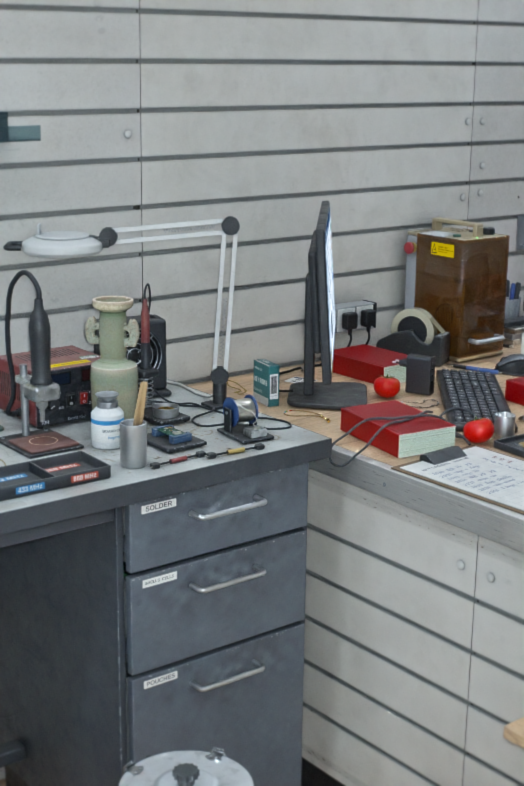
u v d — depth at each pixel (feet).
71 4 8.167
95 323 7.605
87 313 8.737
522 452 7.764
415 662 7.763
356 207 10.049
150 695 7.304
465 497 7.068
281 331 9.844
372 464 7.629
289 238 9.741
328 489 8.180
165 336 8.487
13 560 8.094
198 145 9.004
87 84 8.362
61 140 8.333
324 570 8.340
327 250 8.319
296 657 7.973
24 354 8.110
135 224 8.822
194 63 8.852
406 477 7.408
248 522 7.485
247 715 7.818
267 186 9.461
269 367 8.751
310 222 9.791
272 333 9.793
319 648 8.510
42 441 7.427
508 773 7.267
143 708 7.292
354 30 9.655
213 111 9.026
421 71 10.169
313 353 8.880
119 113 8.561
